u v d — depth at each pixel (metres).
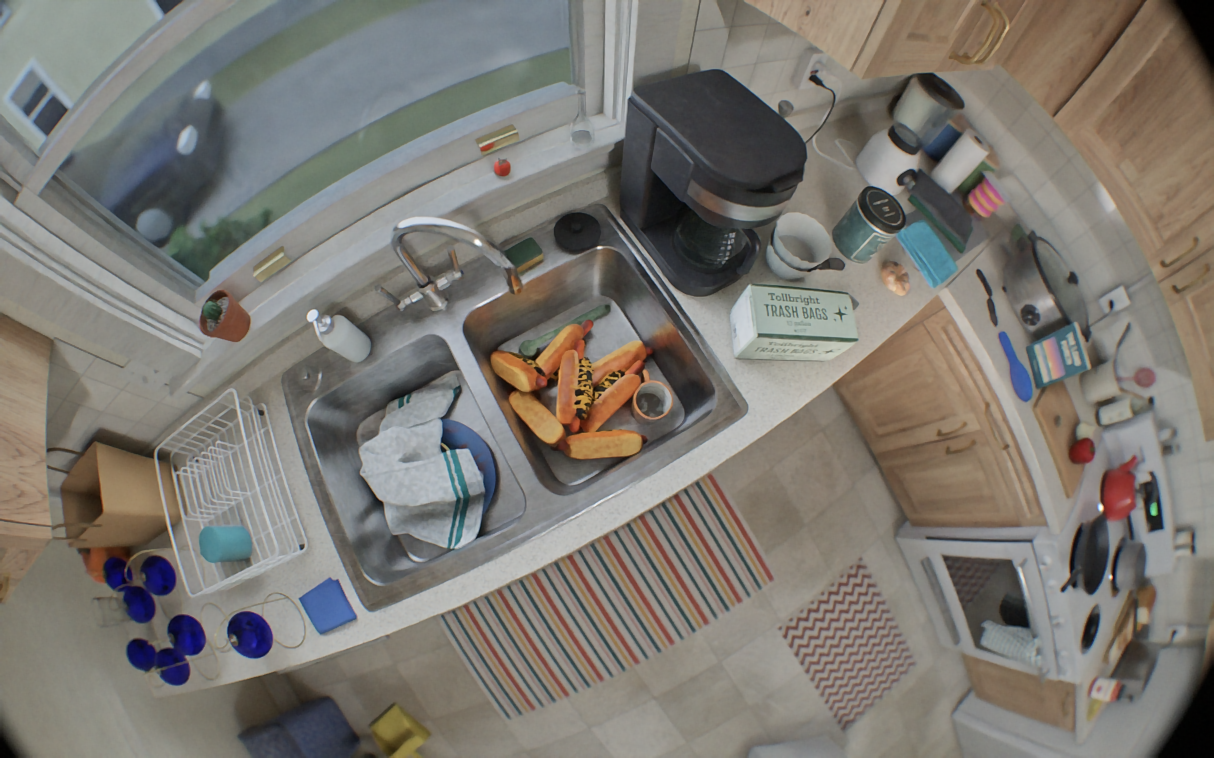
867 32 0.311
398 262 0.728
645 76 0.604
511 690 1.299
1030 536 0.707
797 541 1.474
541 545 0.665
